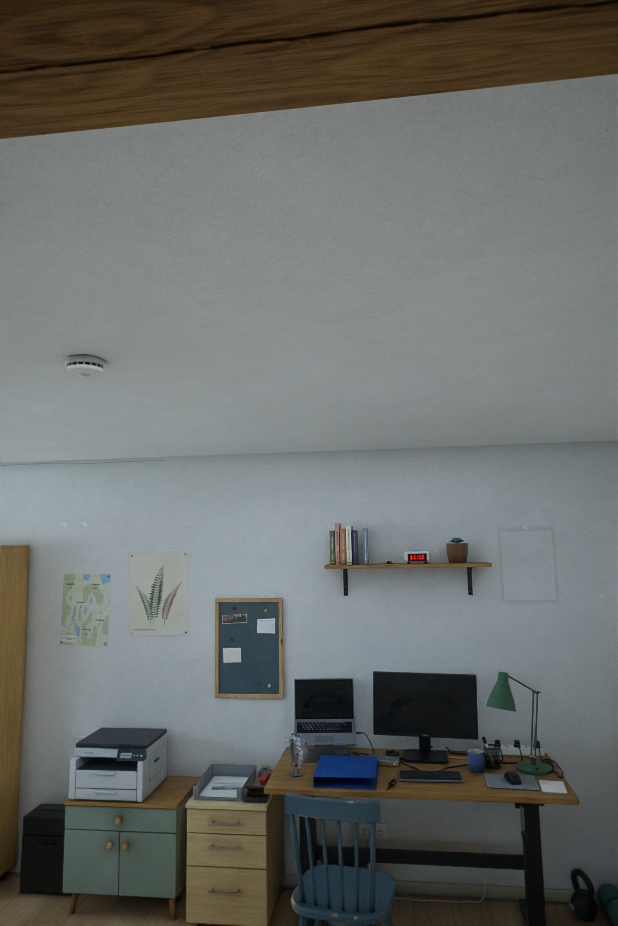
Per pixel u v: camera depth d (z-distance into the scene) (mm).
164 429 3109
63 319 1601
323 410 2731
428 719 3466
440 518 3796
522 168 987
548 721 3578
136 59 507
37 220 1119
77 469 4137
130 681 3916
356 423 3037
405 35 488
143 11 463
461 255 1281
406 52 505
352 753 3555
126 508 4060
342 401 2566
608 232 1197
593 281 1421
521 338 1810
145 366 2026
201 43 493
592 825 3483
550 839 3502
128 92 544
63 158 943
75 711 3938
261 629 3841
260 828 3209
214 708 3829
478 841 3547
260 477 3971
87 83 533
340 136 902
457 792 2983
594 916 3267
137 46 495
